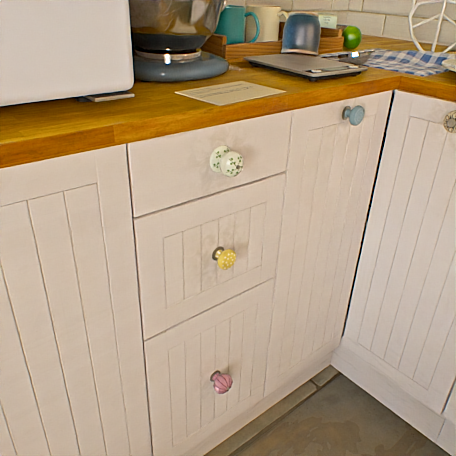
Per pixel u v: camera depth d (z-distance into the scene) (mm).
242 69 906
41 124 539
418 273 1040
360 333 1238
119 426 818
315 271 1049
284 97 720
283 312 1029
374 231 1099
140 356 778
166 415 897
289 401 1321
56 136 509
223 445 1190
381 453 1186
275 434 1224
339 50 1182
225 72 825
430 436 1221
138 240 672
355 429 1247
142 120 572
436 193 948
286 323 1059
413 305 1077
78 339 675
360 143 953
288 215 890
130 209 640
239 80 809
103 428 792
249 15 995
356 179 1001
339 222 1029
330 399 1333
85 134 530
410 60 1028
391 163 1008
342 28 1460
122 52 571
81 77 550
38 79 519
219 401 1007
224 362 956
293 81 819
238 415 1194
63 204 571
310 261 1016
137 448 879
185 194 695
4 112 577
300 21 969
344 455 1177
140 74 745
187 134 651
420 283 1044
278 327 1042
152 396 844
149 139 613
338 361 1417
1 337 590
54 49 517
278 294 984
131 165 611
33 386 657
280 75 865
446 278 991
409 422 1264
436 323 1043
